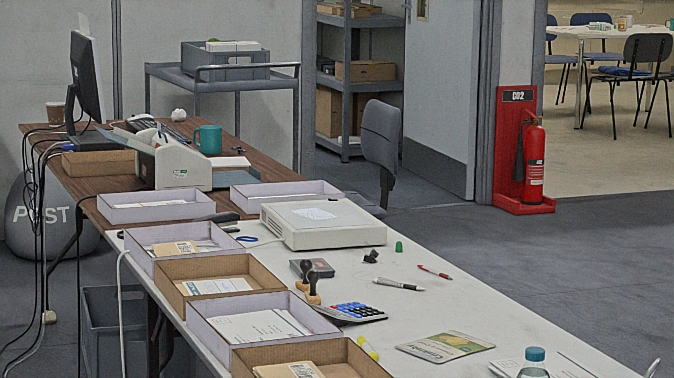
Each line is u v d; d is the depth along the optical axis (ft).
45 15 20.272
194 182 12.830
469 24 23.462
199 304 8.826
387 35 28.644
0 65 20.180
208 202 11.921
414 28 26.033
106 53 20.741
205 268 9.935
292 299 9.020
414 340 8.601
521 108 23.500
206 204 11.917
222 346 8.043
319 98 29.162
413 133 26.392
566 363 8.030
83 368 15.034
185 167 12.764
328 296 9.555
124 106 21.024
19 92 20.371
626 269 19.582
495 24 23.091
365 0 29.729
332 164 27.358
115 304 15.685
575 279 19.004
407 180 25.840
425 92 25.655
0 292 17.943
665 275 19.287
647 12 41.233
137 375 14.283
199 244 10.747
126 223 11.665
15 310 17.154
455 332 8.737
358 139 28.058
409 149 26.644
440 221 22.450
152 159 12.924
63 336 16.143
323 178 25.913
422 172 26.024
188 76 19.688
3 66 20.200
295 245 10.728
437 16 24.865
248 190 12.729
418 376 7.935
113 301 15.671
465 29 23.643
